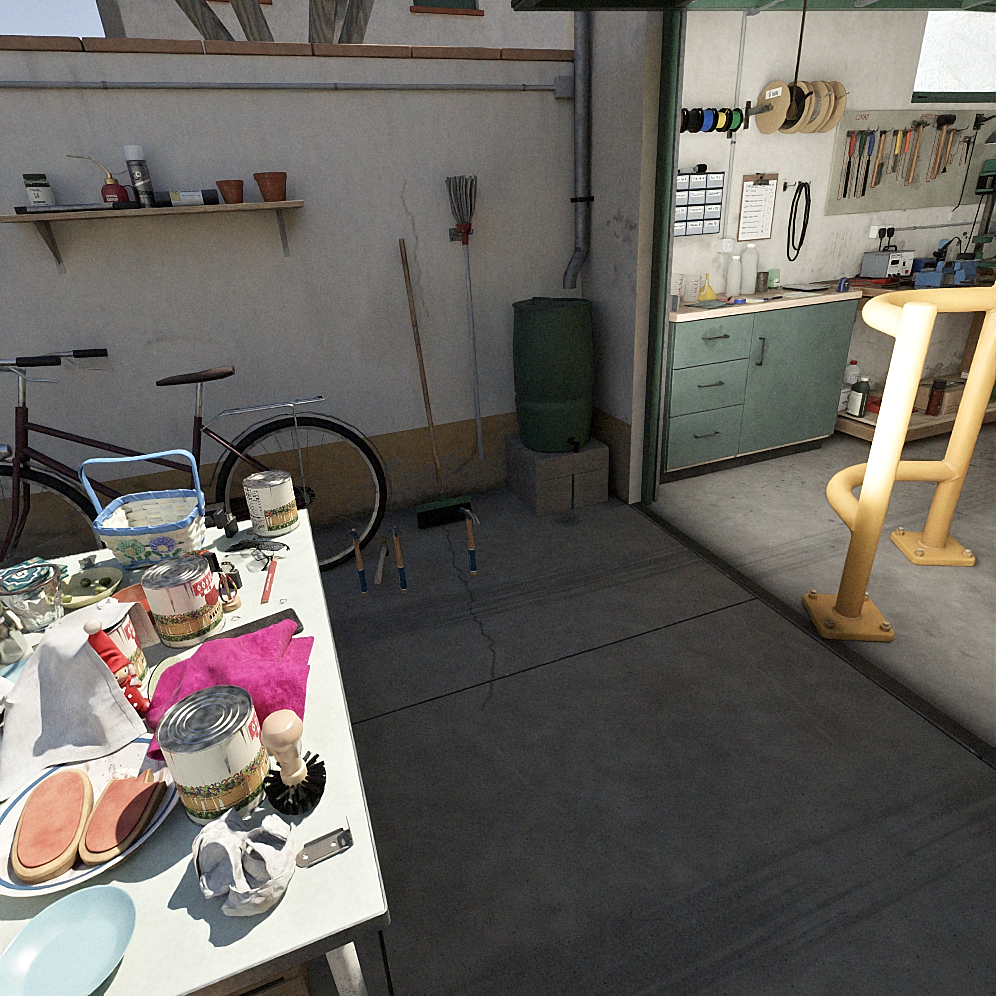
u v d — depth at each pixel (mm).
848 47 3062
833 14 2968
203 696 711
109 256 2301
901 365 1697
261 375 2653
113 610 883
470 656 2047
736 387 3071
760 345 3025
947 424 3458
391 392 2890
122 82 2113
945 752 1588
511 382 3093
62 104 2093
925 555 2391
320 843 656
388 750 1702
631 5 2060
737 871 1337
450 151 2586
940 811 1438
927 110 3340
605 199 2680
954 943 1185
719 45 2826
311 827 676
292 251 2515
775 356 3086
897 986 1127
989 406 3577
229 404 2651
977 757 1574
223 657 813
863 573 1975
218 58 2196
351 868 630
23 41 1993
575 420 2840
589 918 1266
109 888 605
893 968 1153
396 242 2646
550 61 2594
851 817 1437
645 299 2628
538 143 2702
